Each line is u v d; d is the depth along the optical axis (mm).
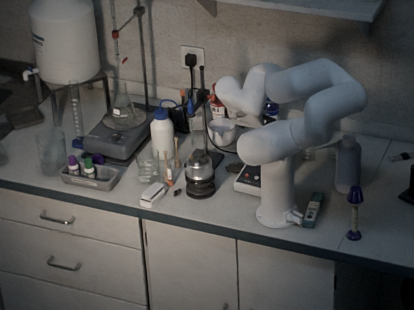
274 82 2734
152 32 3509
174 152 3318
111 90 3695
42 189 3208
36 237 3374
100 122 3382
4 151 3356
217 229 3016
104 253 3291
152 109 3558
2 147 3344
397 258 2853
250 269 3084
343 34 3233
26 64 3785
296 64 3356
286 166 2890
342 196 3103
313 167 3237
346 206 3060
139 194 3154
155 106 3574
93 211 3210
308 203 3080
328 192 3123
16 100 3662
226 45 3421
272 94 2755
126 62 3620
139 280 3295
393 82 3255
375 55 3229
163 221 3083
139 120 3366
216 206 3086
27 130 3491
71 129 3485
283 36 3319
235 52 3422
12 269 3504
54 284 3464
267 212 2985
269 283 3084
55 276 3440
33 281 3496
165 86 3602
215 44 3436
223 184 3180
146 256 3251
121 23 3539
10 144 3422
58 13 3321
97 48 3475
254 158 2794
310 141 2670
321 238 2938
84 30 3371
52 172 3274
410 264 2829
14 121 3537
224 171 3239
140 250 3225
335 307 3060
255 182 3115
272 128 2731
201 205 3094
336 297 3040
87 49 3411
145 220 3145
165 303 3305
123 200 3132
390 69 3235
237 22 3358
